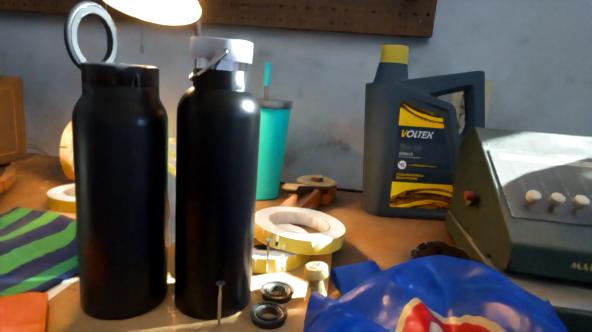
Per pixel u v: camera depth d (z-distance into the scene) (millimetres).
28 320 299
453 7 732
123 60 841
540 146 502
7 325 292
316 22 748
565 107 739
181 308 349
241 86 324
